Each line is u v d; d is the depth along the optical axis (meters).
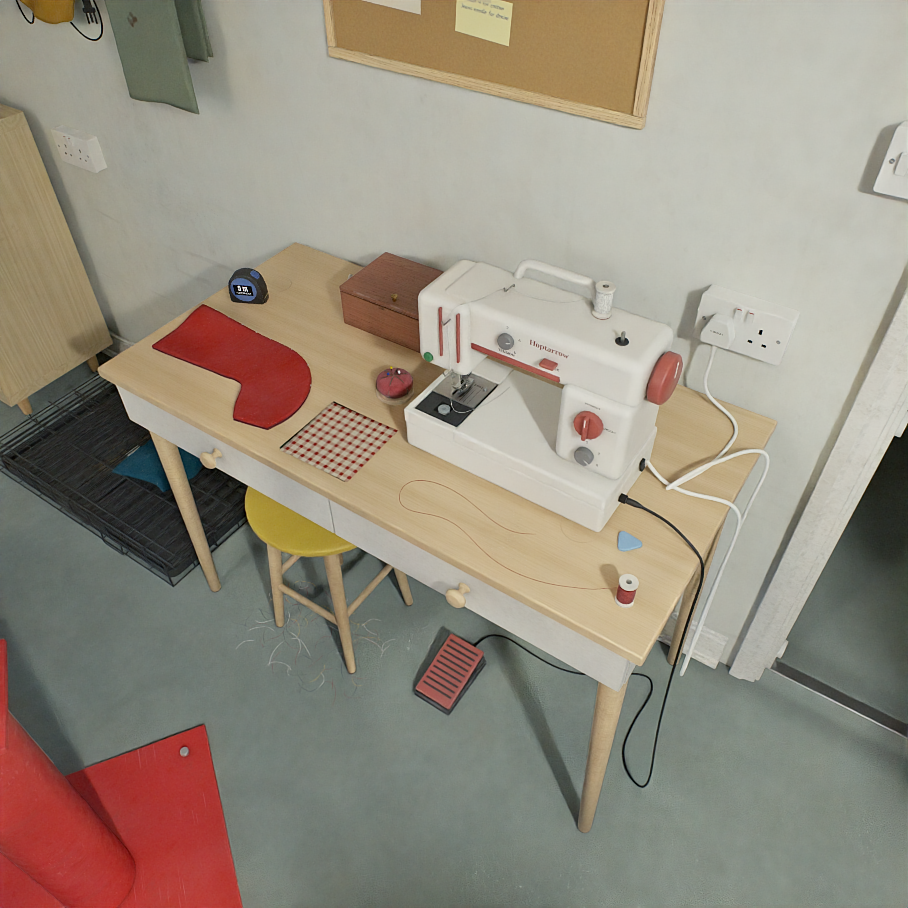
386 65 1.356
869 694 1.770
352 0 1.325
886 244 1.081
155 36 1.506
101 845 1.369
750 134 1.096
